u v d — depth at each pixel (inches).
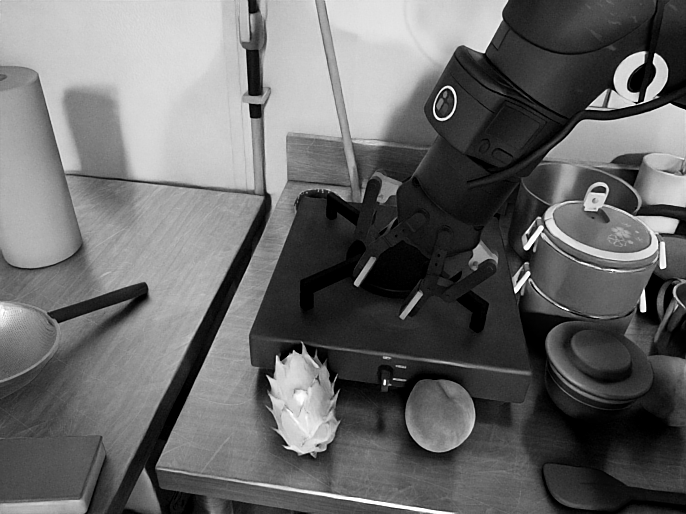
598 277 26.80
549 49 13.08
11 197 31.39
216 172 47.87
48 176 32.24
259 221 42.03
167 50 42.57
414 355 25.17
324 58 41.20
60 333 26.89
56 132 47.96
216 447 24.07
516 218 37.66
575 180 40.06
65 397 25.98
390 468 23.58
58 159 33.09
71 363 27.78
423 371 25.42
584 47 12.76
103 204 41.14
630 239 27.46
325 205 36.42
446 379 25.49
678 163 39.26
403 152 42.98
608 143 41.65
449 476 23.39
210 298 32.54
